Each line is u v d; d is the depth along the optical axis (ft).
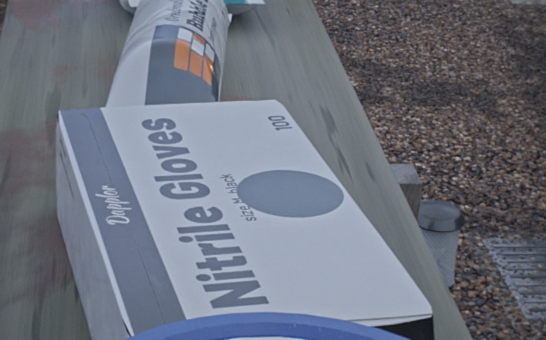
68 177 1.872
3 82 2.589
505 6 21.743
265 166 1.869
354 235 1.688
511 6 21.826
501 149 16.141
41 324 1.773
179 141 1.932
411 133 16.398
